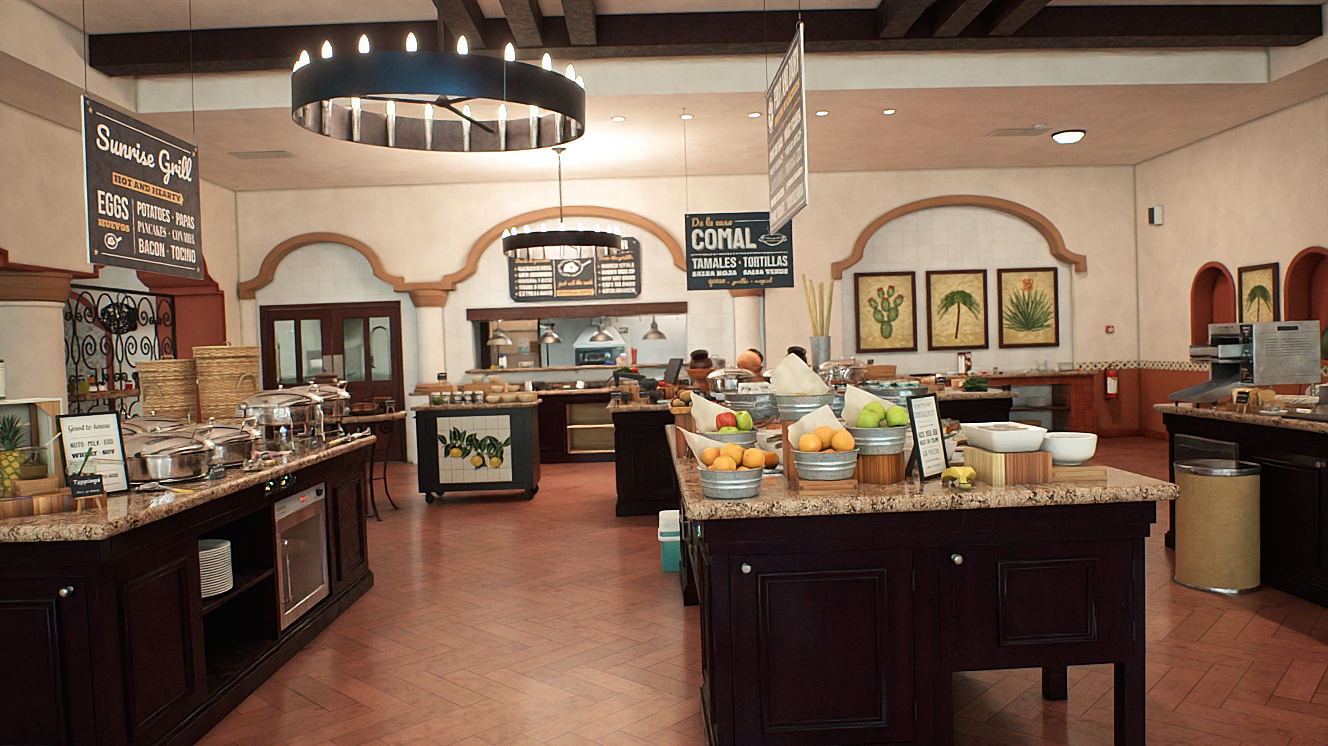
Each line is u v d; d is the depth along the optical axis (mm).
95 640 2760
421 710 3526
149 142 4274
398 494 9058
